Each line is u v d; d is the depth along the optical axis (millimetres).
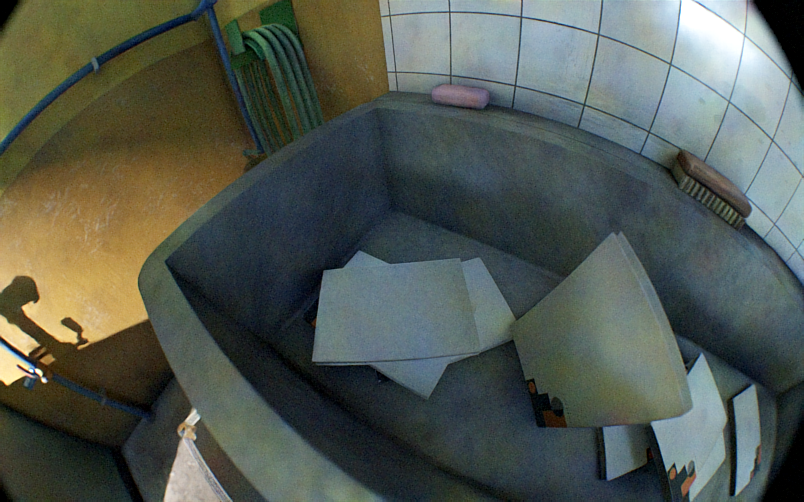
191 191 777
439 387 297
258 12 408
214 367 125
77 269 448
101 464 413
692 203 168
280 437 100
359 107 378
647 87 172
